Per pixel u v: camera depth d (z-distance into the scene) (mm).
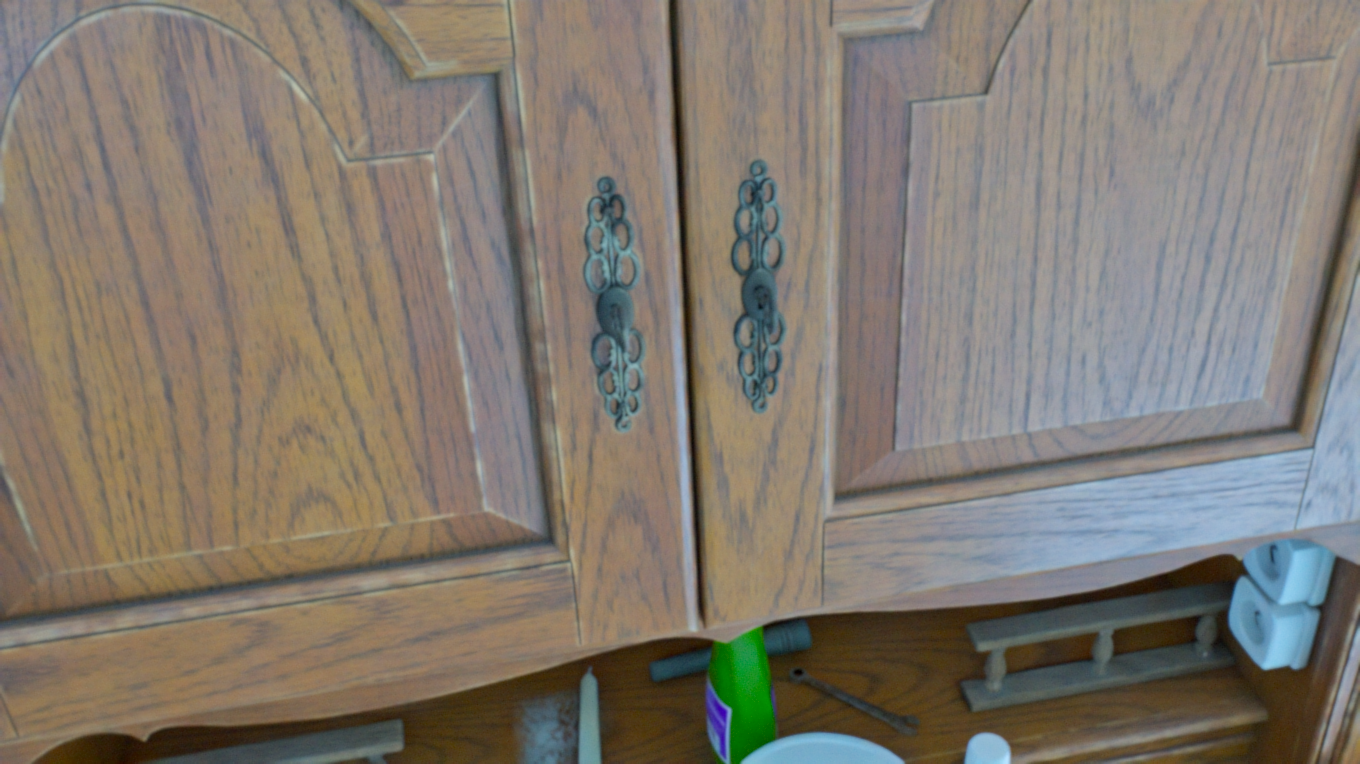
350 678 853
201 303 706
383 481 785
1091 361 841
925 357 815
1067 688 1297
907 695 1311
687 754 1257
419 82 679
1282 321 859
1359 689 1165
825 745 1146
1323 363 883
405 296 726
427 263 719
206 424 743
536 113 686
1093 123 754
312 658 839
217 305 708
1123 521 915
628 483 817
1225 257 820
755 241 749
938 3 711
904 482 877
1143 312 830
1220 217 804
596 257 732
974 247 781
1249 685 1306
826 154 729
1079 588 1028
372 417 761
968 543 898
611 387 779
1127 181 778
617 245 731
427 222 707
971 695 1291
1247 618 1227
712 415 804
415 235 709
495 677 959
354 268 712
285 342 727
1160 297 826
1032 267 796
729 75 695
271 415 748
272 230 693
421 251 715
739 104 705
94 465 742
